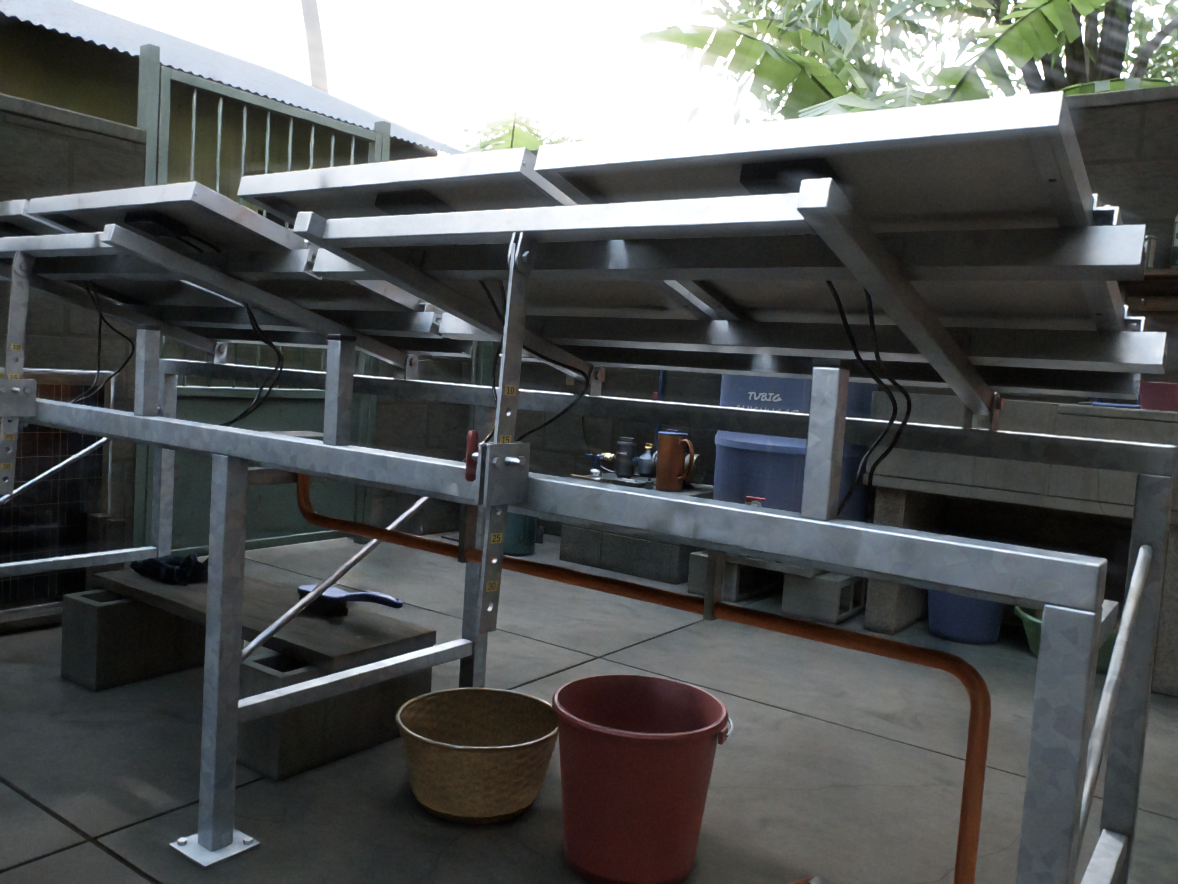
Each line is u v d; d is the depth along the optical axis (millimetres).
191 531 3456
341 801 1739
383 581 3450
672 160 980
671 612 3278
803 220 886
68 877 1438
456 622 2975
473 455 1119
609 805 1474
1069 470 2799
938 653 988
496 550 1104
